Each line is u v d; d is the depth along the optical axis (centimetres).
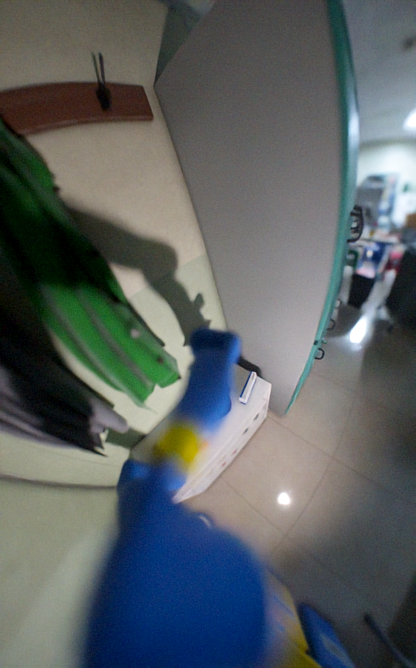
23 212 12.2
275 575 35.6
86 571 18.4
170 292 51.1
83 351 26.7
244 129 18.8
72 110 11.8
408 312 93.1
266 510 64.4
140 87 15.1
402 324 103.3
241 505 70.5
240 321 69.2
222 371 18.9
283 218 28.8
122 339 29.3
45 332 28.7
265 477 79.6
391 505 37.9
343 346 129.7
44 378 22.1
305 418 99.3
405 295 90.3
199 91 15.4
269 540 50.9
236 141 21.6
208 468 64.1
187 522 10.2
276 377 76.9
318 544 41.0
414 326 97.4
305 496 63.1
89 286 22.9
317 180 18.8
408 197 172.4
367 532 34.8
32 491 28.3
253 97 13.1
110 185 26.2
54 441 28.2
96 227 28.8
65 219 17.3
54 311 20.3
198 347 27.6
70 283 19.7
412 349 93.8
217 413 13.9
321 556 35.8
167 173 33.2
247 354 84.1
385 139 135.2
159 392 64.2
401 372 87.2
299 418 101.0
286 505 63.0
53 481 37.1
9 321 21.2
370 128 115.0
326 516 50.4
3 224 11.5
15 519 17.1
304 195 22.3
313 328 42.6
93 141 18.6
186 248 48.6
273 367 73.1
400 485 42.2
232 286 57.9
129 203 31.2
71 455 41.4
